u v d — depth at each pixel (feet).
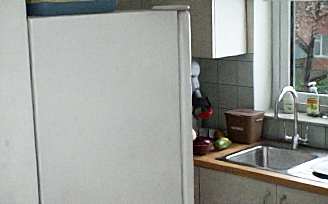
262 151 11.672
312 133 11.453
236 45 11.974
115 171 5.689
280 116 11.928
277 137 12.006
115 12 5.809
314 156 10.963
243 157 11.314
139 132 5.864
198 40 11.700
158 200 6.146
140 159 5.908
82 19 5.246
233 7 11.793
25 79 4.771
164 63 6.019
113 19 5.495
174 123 6.206
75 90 5.265
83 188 5.433
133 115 5.786
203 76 13.104
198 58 13.132
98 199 5.572
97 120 5.474
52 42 5.047
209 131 12.783
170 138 6.185
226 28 11.702
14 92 4.712
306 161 11.087
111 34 5.495
